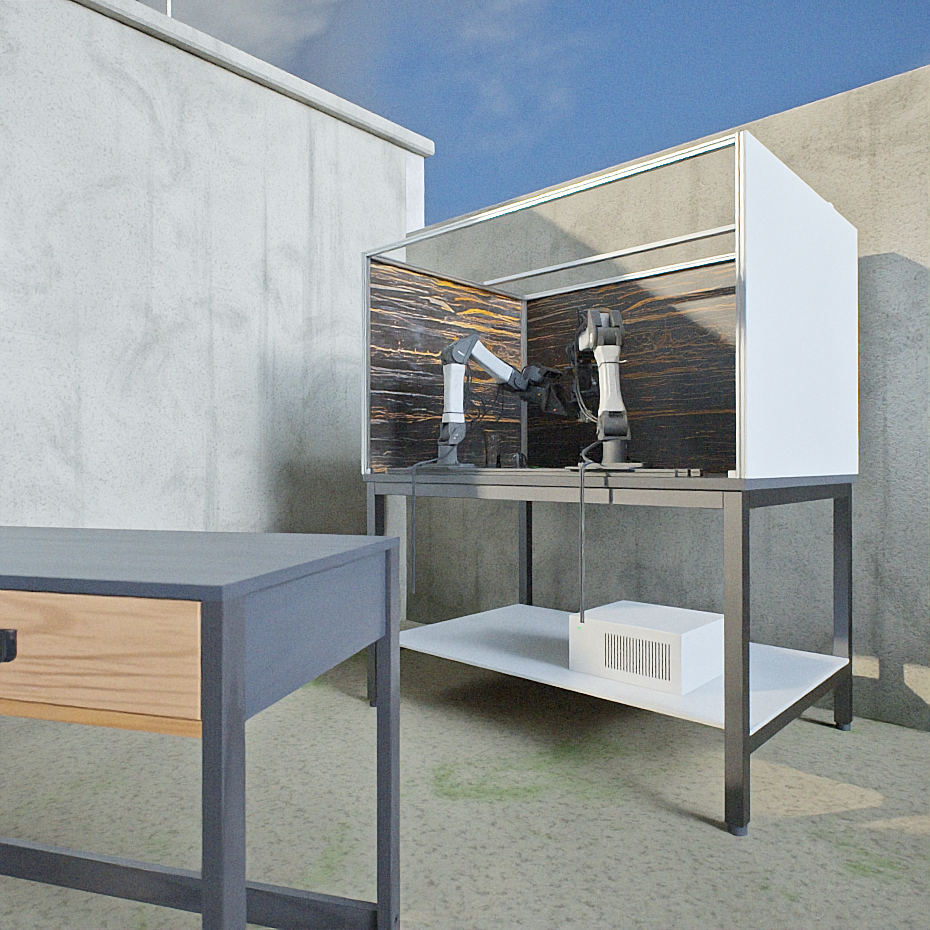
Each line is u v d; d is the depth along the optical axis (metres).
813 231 1.986
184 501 3.002
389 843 1.108
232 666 0.699
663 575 2.910
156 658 0.705
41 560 0.867
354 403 3.679
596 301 2.989
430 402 2.808
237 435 3.186
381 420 2.620
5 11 2.521
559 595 3.255
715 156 2.764
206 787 0.689
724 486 1.661
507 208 2.104
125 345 2.825
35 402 2.588
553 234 3.278
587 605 3.155
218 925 0.685
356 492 3.687
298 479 3.424
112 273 2.789
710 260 2.640
